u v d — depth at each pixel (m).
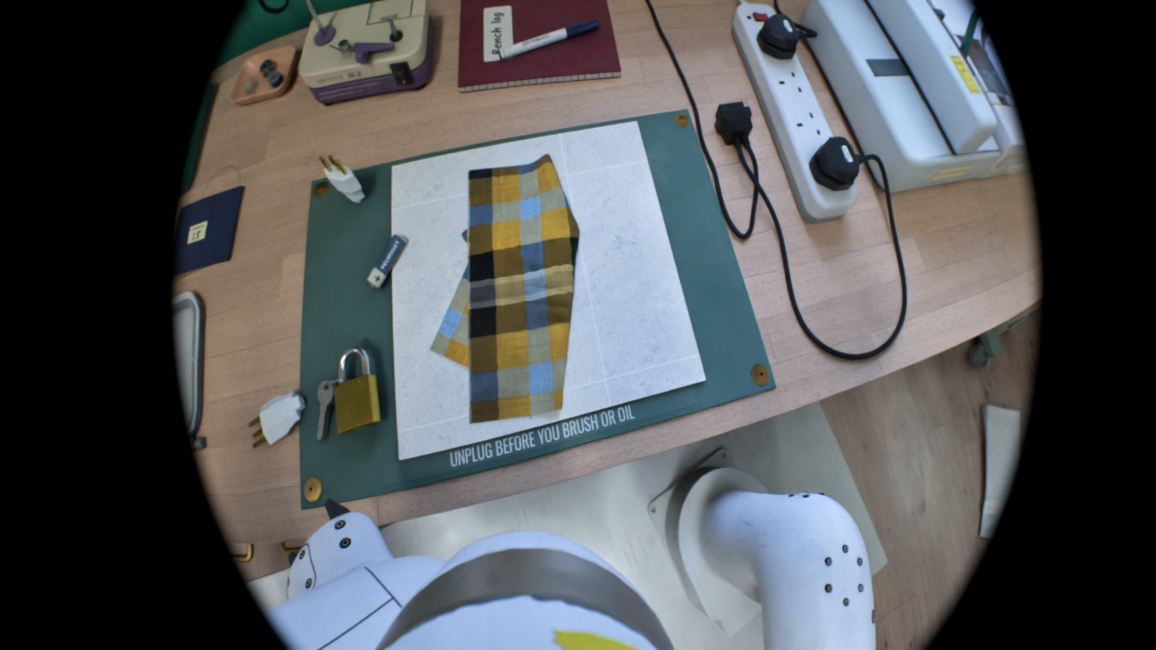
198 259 0.370
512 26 0.498
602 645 0.054
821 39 0.502
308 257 0.384
